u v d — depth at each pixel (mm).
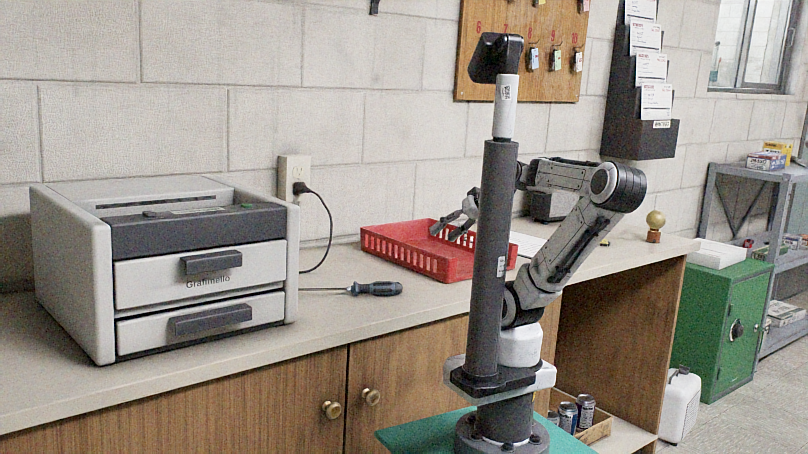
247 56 1644
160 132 1548
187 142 1594
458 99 2103
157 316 1142
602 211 1008
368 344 1404
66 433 1039
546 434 1257
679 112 3011
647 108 2584
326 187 1875
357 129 1901
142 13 1468
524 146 2379
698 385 2595
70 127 1424
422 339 1505
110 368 1112
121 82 1472
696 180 3246
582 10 2399
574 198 2365
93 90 1438
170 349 1195
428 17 1982
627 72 2555
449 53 2063
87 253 1073
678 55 2904
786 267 3221
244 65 1644
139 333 1126
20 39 1332
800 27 3719
